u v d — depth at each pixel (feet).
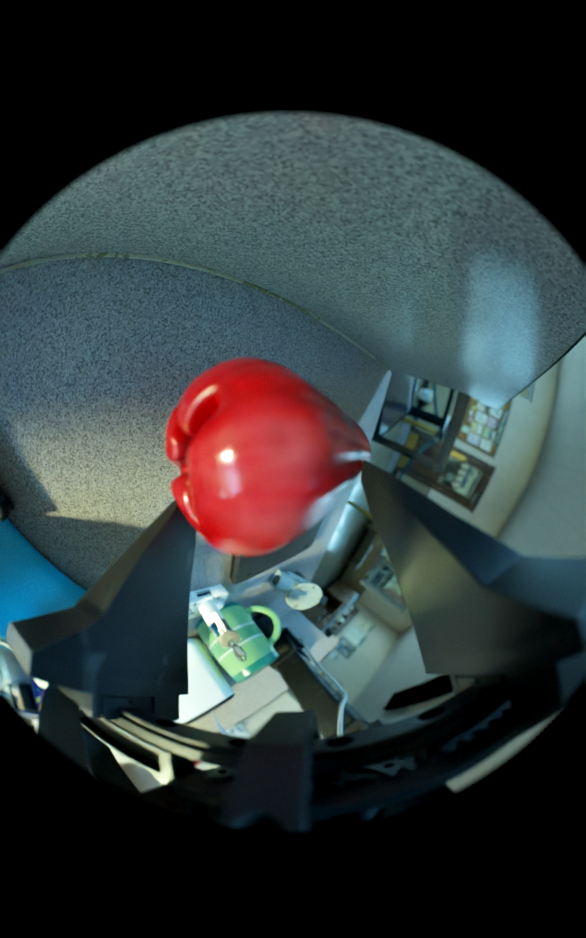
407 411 4.045
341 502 1.191
